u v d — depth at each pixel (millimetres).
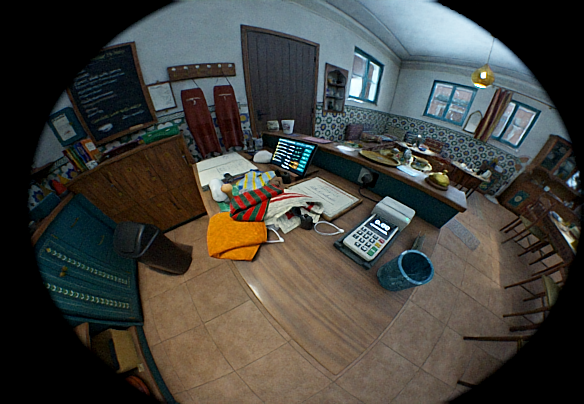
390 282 223
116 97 383
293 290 252
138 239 501
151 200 853
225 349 467
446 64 1197
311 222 353
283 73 1097
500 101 886
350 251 316
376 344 510
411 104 2405
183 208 1114
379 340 530
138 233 511
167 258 683
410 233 368
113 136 540
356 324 192
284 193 406
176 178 925
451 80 1384
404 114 2703
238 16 385
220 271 905
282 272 284
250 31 564
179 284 763
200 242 1096
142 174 706
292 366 425
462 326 454
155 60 383
